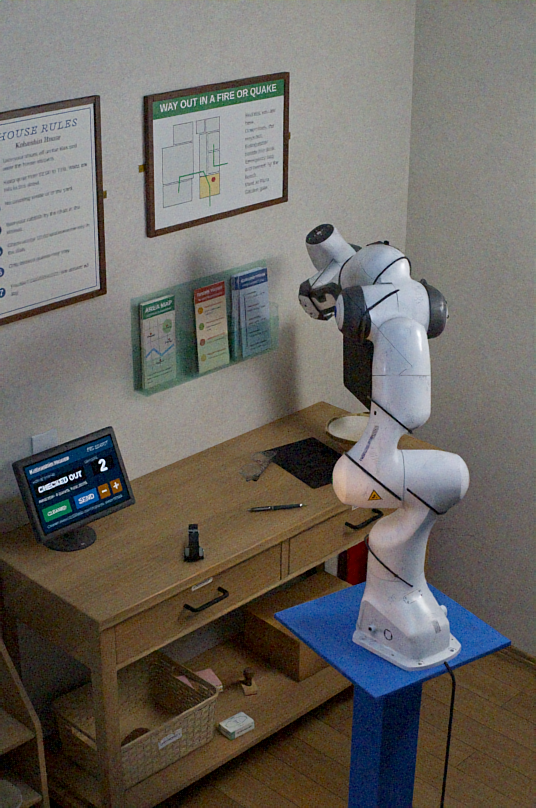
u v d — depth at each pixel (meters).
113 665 2.771
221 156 3.114
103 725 2.816
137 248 3.028
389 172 3.595
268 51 3.132
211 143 3.079
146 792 3.076
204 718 3.193
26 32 2.629
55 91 2.728
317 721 3.657
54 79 2.716
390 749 2.706
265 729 3.302
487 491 3.793
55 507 2.836
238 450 3.389
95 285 2.958
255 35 3.085
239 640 3.662
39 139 2.725
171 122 2.971
